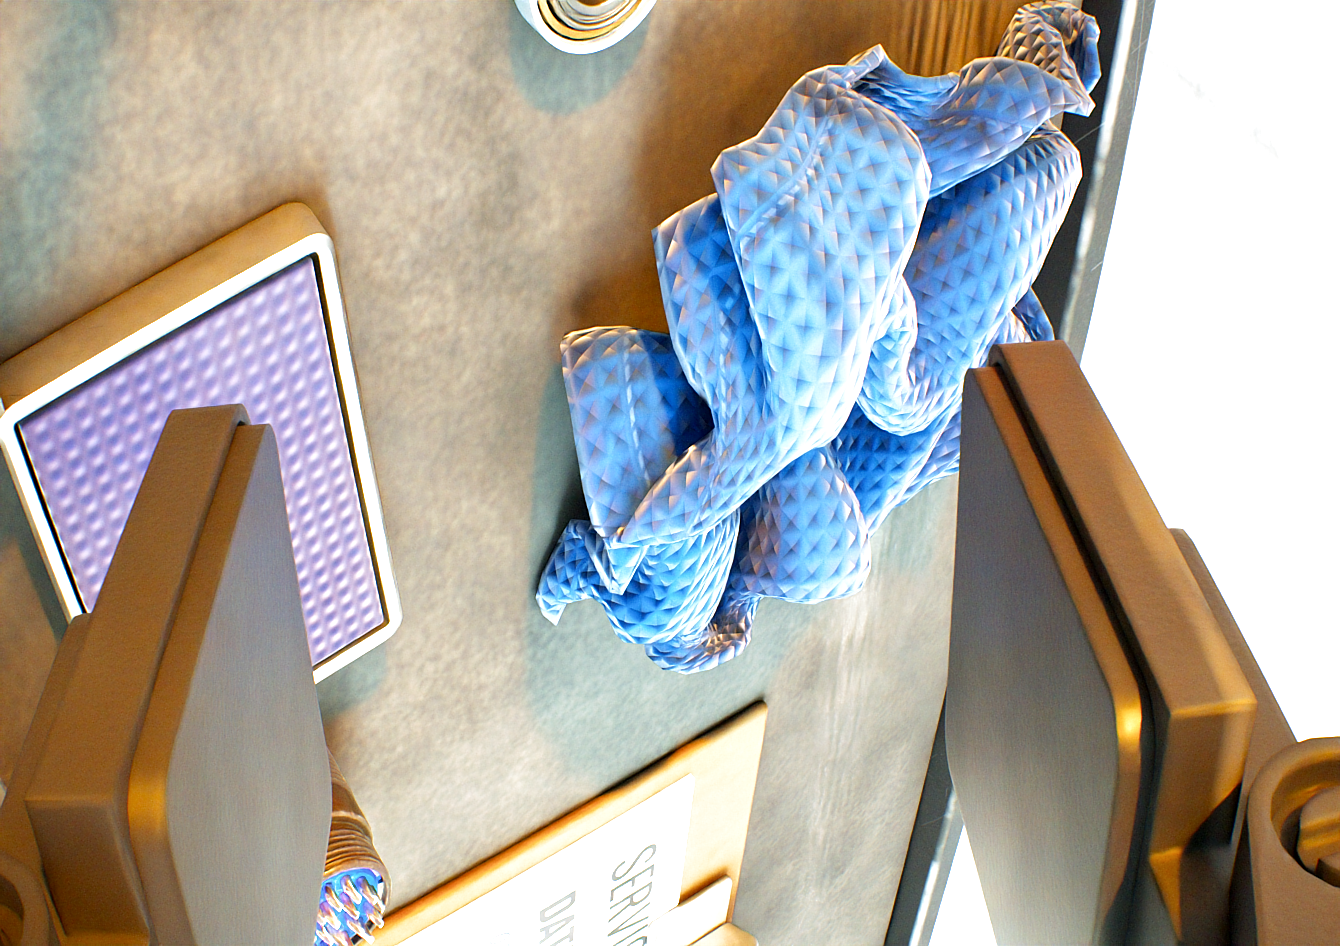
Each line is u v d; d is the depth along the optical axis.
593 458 0.303
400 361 0.294
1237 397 0.450
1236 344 0.444
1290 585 0.454
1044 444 0.095
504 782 0.391
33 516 0.243
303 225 0.252
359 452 0.283
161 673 0.082
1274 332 0.428
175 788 0.077
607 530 0.303
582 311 0.317
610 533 0.303
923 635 0.491
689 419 0.303
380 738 0.351
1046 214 0.327
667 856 0.453
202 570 0.090
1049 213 0.328
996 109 0.297
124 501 0.255
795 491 0.349
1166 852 0.077
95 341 0.238
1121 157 0.386
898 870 0.590
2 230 0.225
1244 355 0.442
